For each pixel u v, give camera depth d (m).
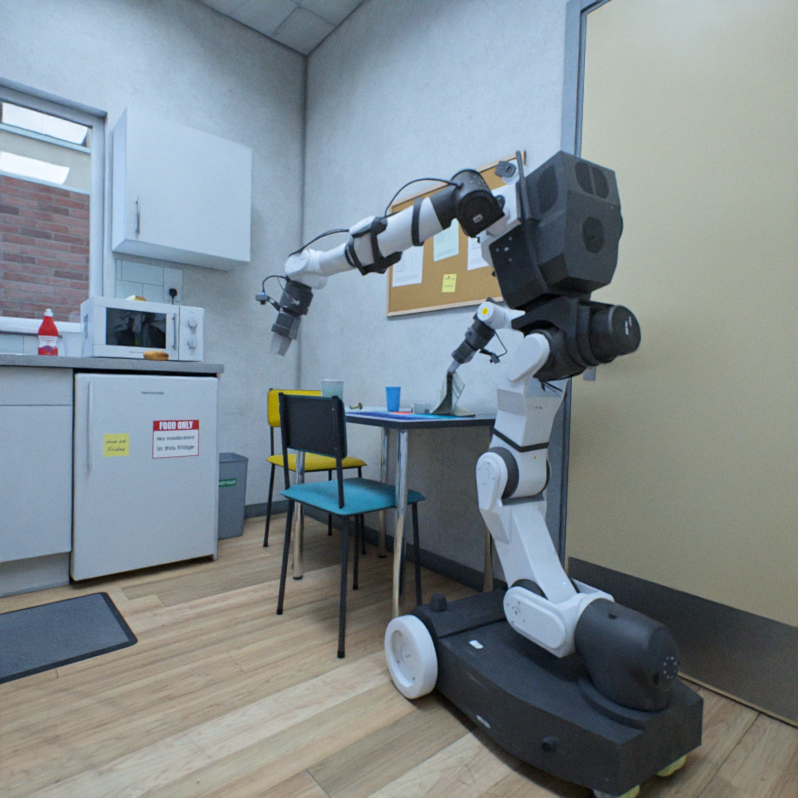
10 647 1.522
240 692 1.347
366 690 1.372
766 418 1.313
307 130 3.151
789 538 1.275
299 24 2.885
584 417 1.707
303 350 3.182
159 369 2.097
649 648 1.012
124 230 2.300
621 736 0.973
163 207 2.384
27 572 1.923
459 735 1.206
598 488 1.668
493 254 1.306
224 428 2.925
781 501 1.288
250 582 2.080
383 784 1.052
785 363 1.283
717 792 1.057
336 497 1.624
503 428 1.367
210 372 2.266
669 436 1.497
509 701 1.099
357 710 1.287
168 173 2.392
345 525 1.546
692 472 1.449
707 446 1.419
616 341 1.084
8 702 1.278
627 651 1.028
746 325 1.348
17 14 2.240
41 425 1.878
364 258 1.308
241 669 1.453
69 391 1.930
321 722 1.238
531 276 1.217
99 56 2.447
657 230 1.525
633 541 1.578
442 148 2.234
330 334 2.938
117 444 2.008
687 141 1.462
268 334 3.076
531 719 1.064
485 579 1.912
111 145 2.496
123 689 1.344
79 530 1.937
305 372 3.161
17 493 1.840
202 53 2.756
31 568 1.930
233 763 1.097
